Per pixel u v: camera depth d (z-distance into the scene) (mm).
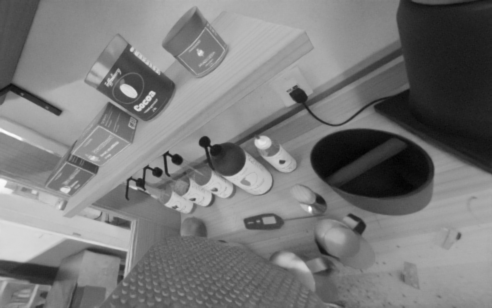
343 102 454
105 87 254
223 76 205
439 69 243
